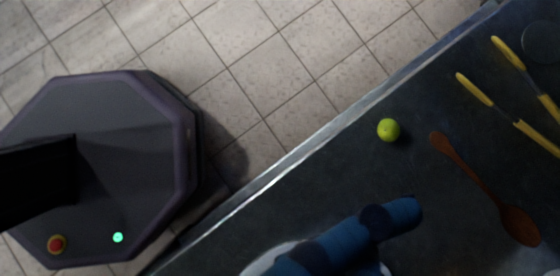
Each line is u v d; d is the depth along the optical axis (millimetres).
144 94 1260
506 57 666
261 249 608
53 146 1150
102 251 1184
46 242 1183
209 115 1502
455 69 662
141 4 1558
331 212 620
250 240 610
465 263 615
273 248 593
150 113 1251
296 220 617
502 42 646
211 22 1556
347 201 624
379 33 1573
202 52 1537
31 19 1535
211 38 1547
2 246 1408
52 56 1516
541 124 652
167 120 1249
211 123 1497
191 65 1528
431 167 636
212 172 1470
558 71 667
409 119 646
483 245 620
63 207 1200
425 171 635
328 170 630
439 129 645
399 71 1392
